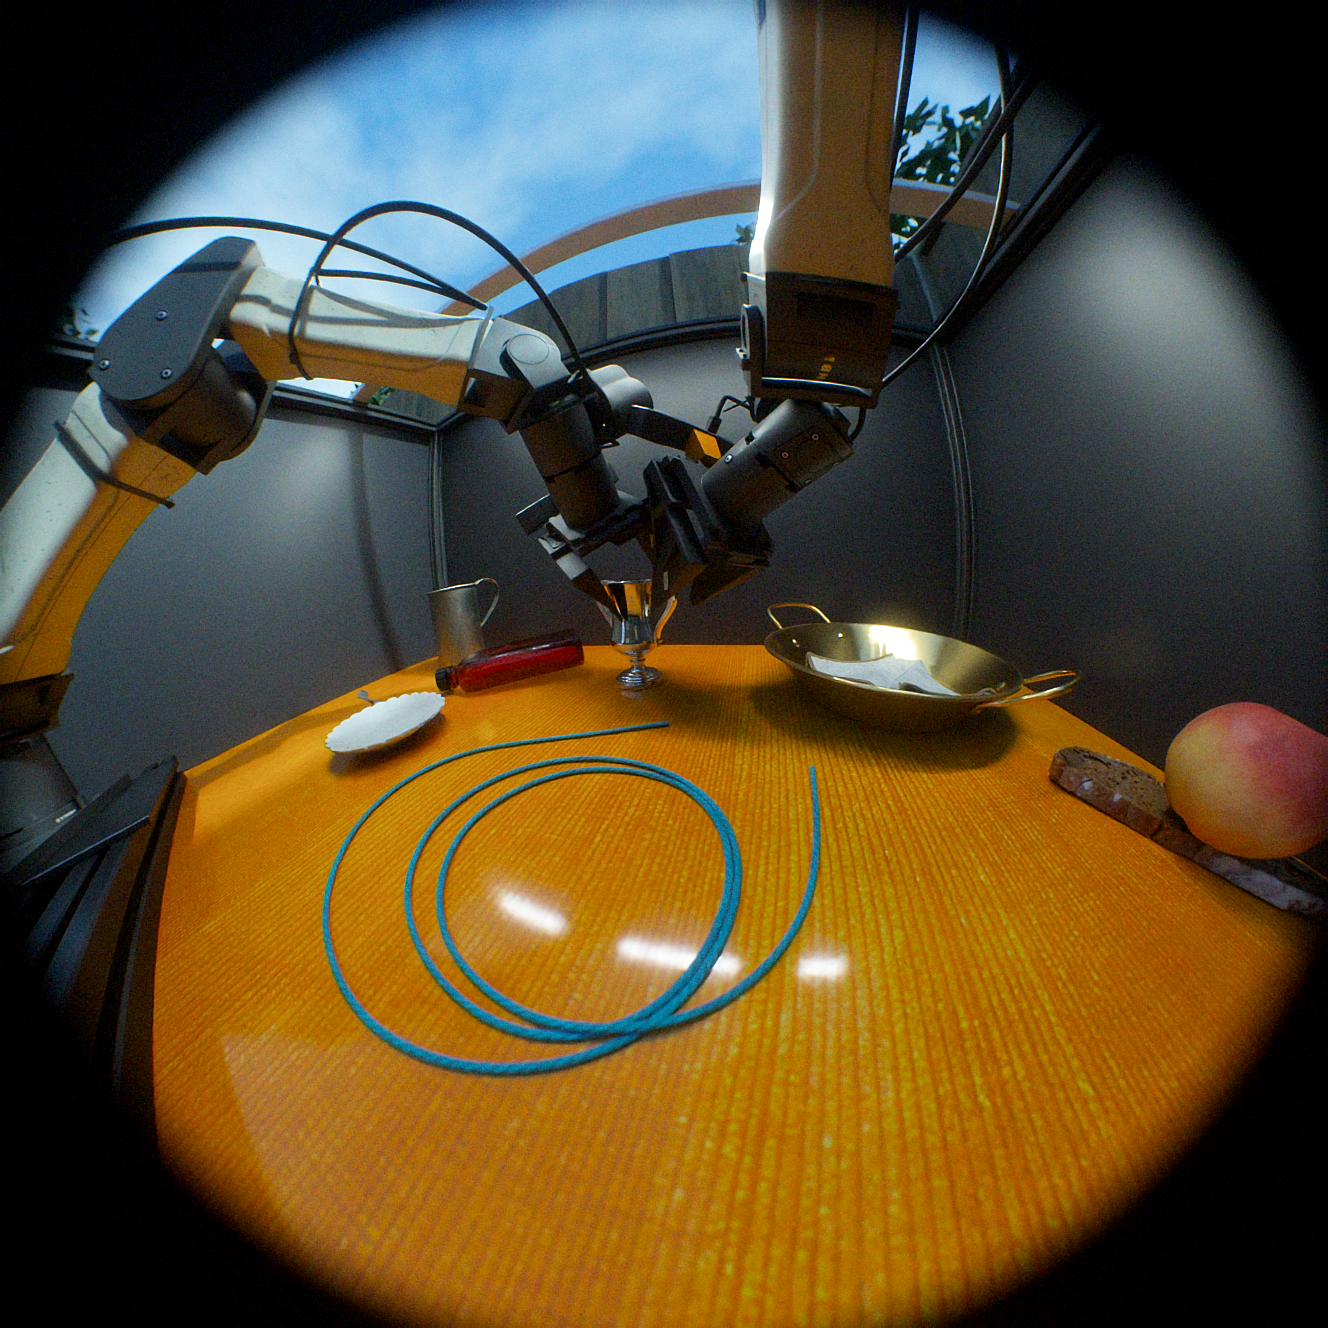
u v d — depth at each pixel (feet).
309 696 1.080
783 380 0.432
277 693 0.872
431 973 0.203
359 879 0.306
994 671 0.706
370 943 0.212
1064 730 0.490
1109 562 0.345
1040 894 0.185
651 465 0.724
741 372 1.205
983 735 0.599
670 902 0.363
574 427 0.627
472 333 0.366
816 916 0.308
